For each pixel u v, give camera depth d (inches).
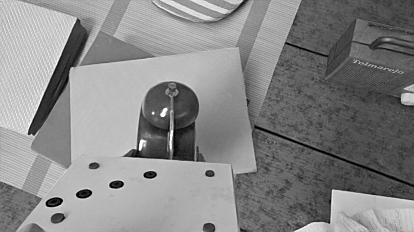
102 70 21.03
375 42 20.17
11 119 23.70
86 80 20.93
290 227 23.92
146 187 7.19
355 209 23.98
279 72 26.66
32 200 25.18
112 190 7.00
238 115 20.04
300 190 24.48
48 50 24.85
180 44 27.39
